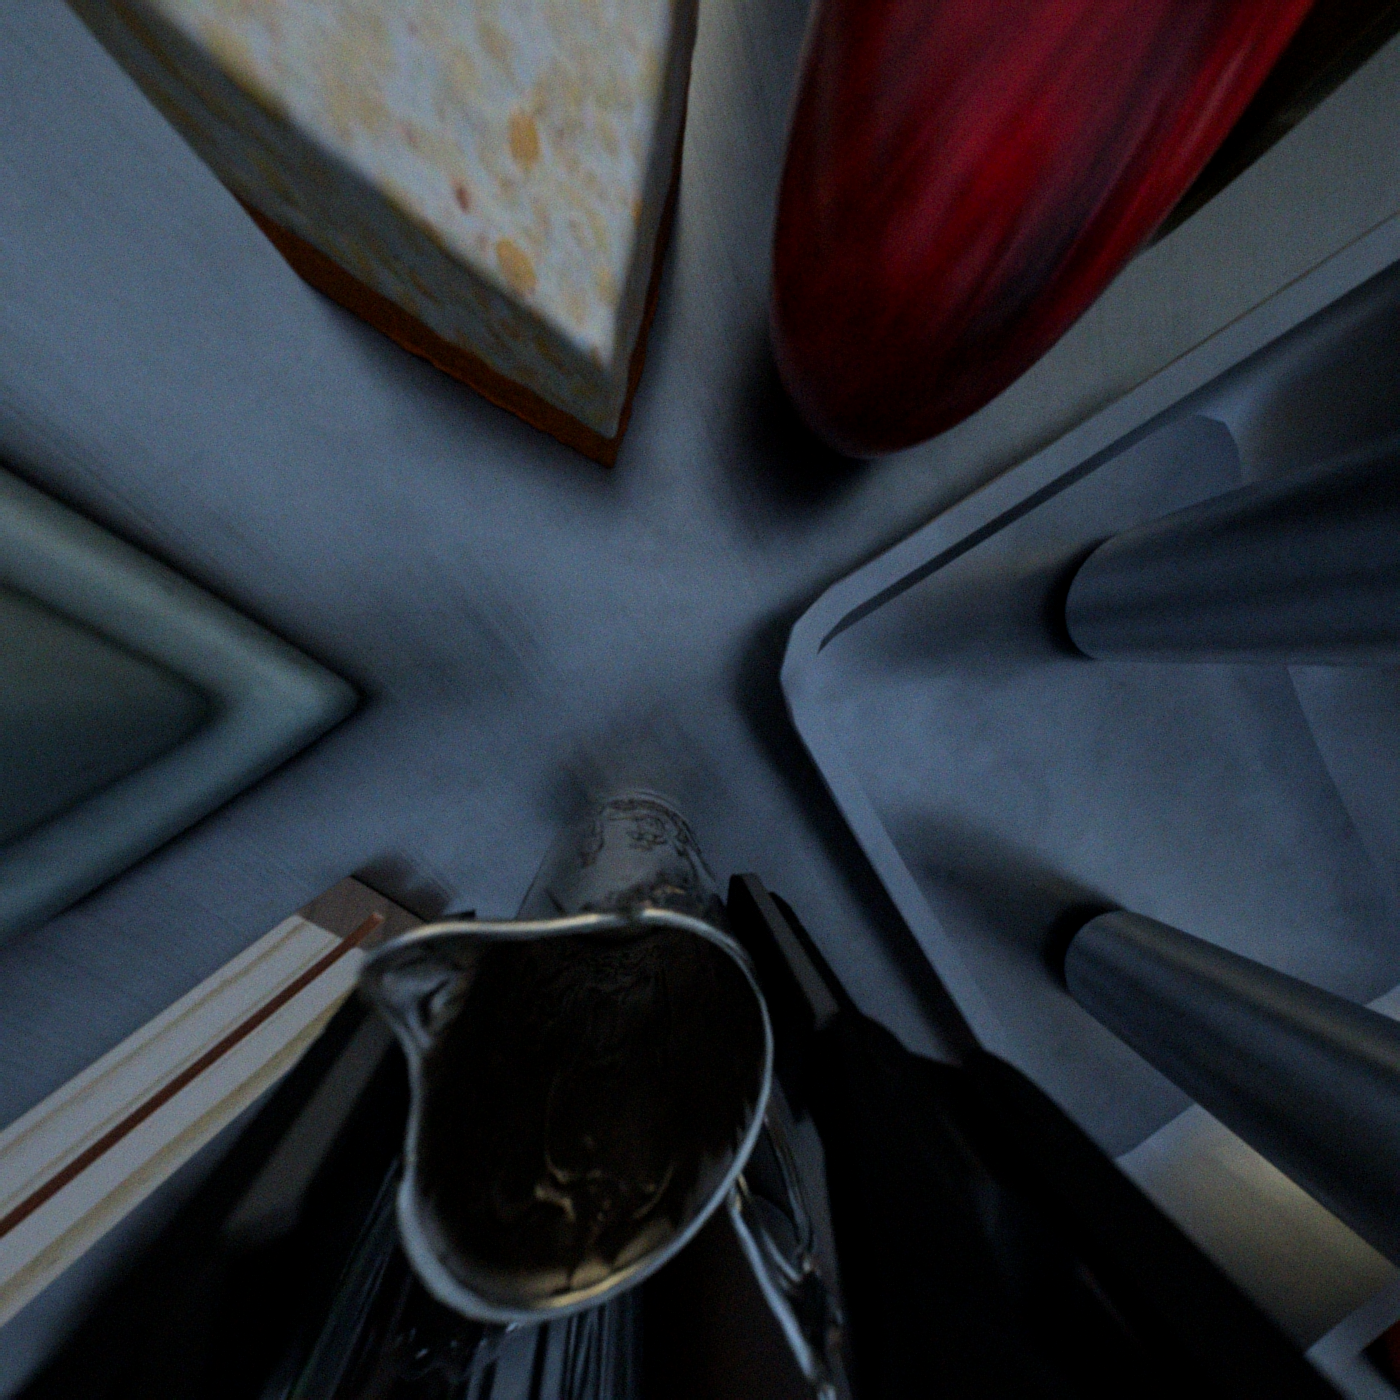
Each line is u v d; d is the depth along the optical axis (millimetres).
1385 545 100
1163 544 128
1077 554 150
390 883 115
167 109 76
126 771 83
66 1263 100
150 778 89
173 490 96
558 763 120
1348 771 185
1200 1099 147
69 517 89
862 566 102
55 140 90
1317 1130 127
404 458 102
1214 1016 141
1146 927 164
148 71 73
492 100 71
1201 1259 51
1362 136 146
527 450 107
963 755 154
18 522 83
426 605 107
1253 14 65
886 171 69
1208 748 176
